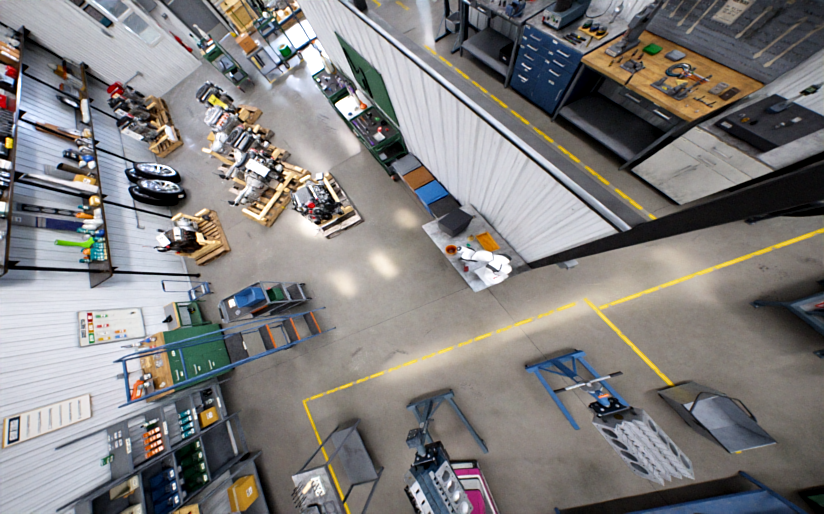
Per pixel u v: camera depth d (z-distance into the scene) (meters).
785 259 2.146
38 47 4.979
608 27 2.210
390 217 3.497
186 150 5.577
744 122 1.719
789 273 2.119
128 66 5.760
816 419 1.895
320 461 3.028
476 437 2.441
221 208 4.724
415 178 2.793
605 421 1.557
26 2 4.434
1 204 2.771
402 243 3.345
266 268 4.017
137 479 2.414
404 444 2.773
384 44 1.538
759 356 2.065
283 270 3.895
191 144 5.568
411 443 1.884
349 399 3.089
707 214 0.571
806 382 1.953
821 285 2.045
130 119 5.038
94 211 3.588
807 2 1.419
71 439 2.367
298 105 4.693
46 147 3.963
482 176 1.600
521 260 2.000
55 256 3.163
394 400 2.914
